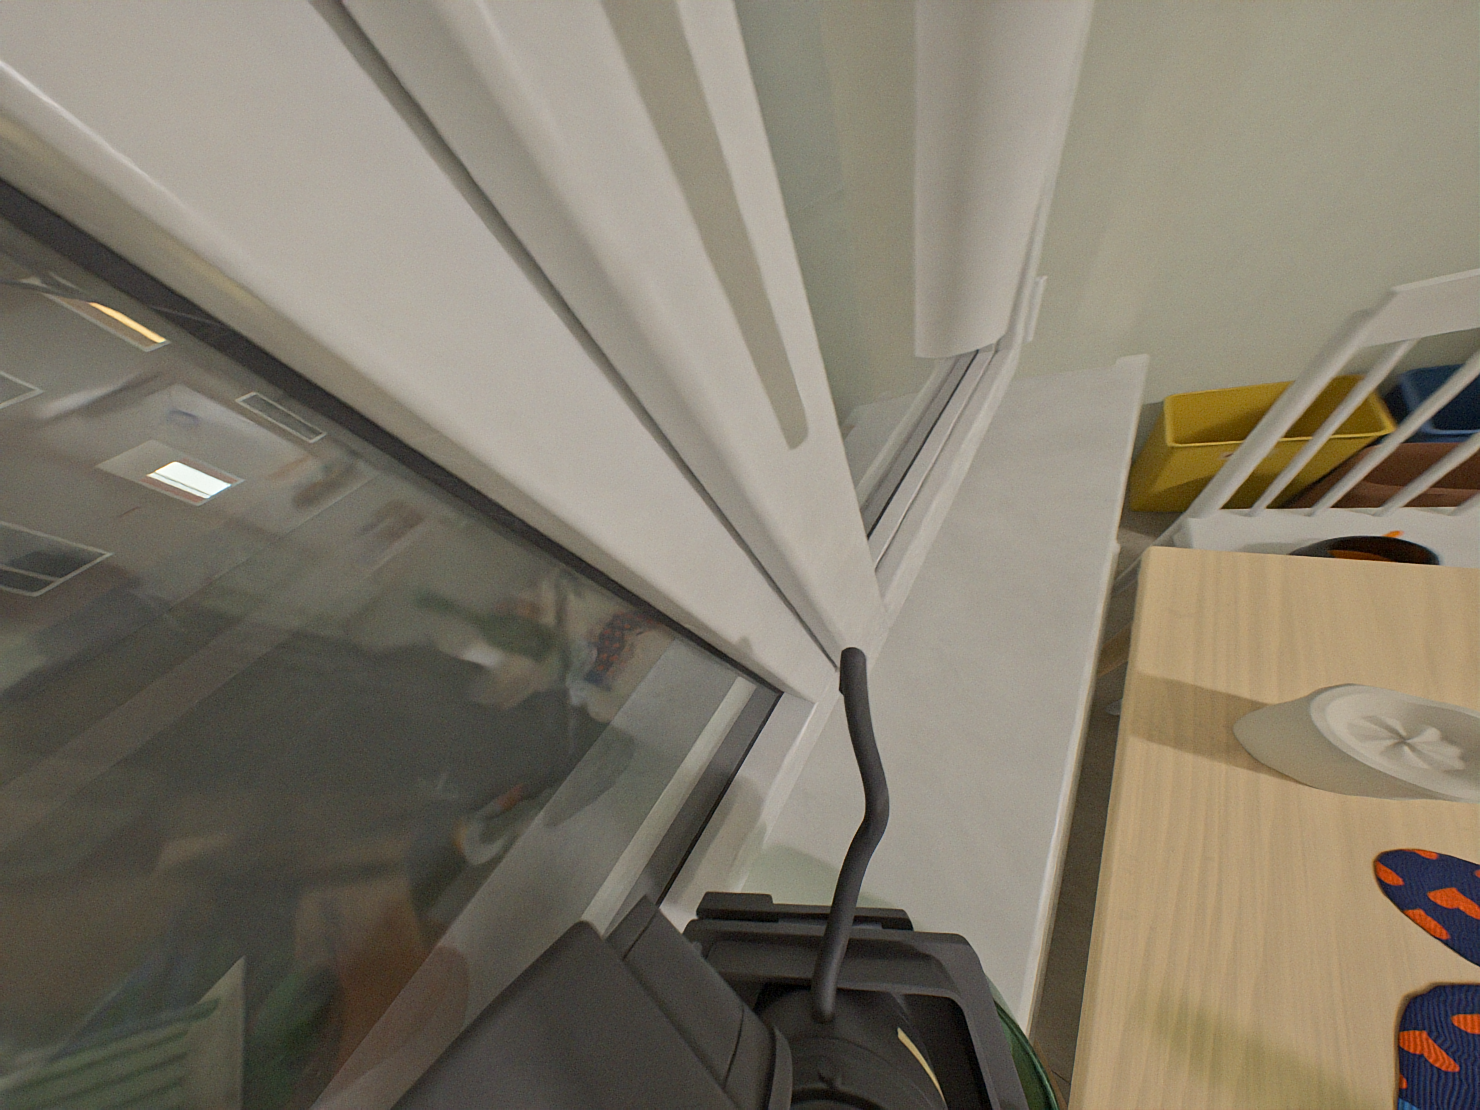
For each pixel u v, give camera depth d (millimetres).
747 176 71
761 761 265
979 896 211
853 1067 91
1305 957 238
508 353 67
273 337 57
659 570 111
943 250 55
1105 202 357
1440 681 293
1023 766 242
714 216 67
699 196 64
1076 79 284
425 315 57
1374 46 576
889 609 277
